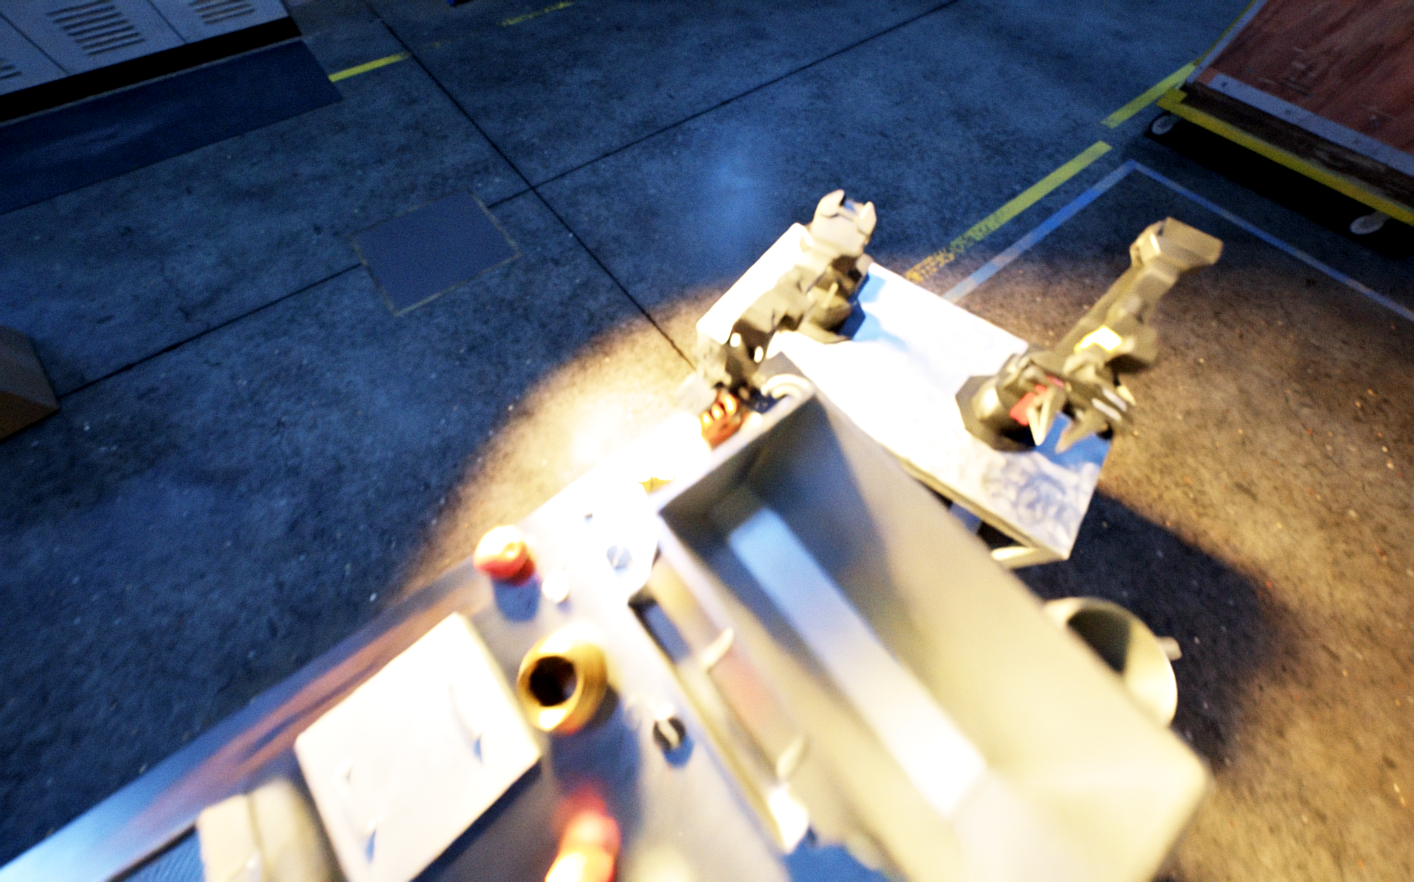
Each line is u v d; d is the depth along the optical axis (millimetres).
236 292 1872
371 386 1681
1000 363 1038
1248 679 1292
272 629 1314
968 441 949
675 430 779
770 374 832
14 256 1943
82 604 1336
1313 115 1961
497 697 587
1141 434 1637
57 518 1448
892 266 1989
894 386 1007
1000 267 1995
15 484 1495
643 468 697
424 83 2570
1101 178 2279
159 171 2202
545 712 505
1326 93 1906
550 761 570
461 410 1642
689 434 776
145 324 1793
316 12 2911
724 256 2002
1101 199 2208
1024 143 2399
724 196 2179
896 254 2022
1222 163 2347
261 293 1871
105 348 1739
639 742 580
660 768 568
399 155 2282
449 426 1612
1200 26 2994
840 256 650
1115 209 2177
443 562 1404
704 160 2298
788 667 298
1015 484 908
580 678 514
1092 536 1469
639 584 586
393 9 2943
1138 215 2160
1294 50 1906
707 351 630
